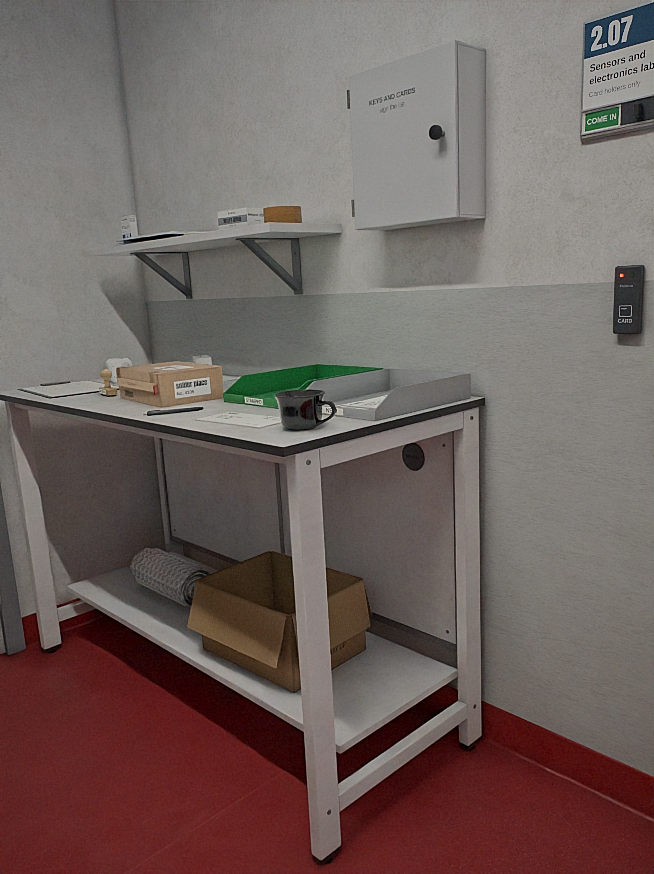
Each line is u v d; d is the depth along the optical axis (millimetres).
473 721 1850
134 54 2476
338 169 1912
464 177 1552
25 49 2334
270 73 2026
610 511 1541
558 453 1603
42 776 1859
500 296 1634
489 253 1634
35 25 2346
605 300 1464
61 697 2220
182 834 1634
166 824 1667
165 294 2619
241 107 2139
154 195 2550
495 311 1650
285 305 2162
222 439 1426
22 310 2422
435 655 1988
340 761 1850
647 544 1496
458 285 1709
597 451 1536
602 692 1637
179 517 2695
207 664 1922
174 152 2418
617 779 1649
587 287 1486
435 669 1837
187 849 1590
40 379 2490
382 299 1885
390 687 1766
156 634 2107
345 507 2026
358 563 2030
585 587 1618
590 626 1627
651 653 1535
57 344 2516
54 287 2486
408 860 1527
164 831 1646
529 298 1583
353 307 1965
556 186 1494
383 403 1493
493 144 1578
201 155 2317
